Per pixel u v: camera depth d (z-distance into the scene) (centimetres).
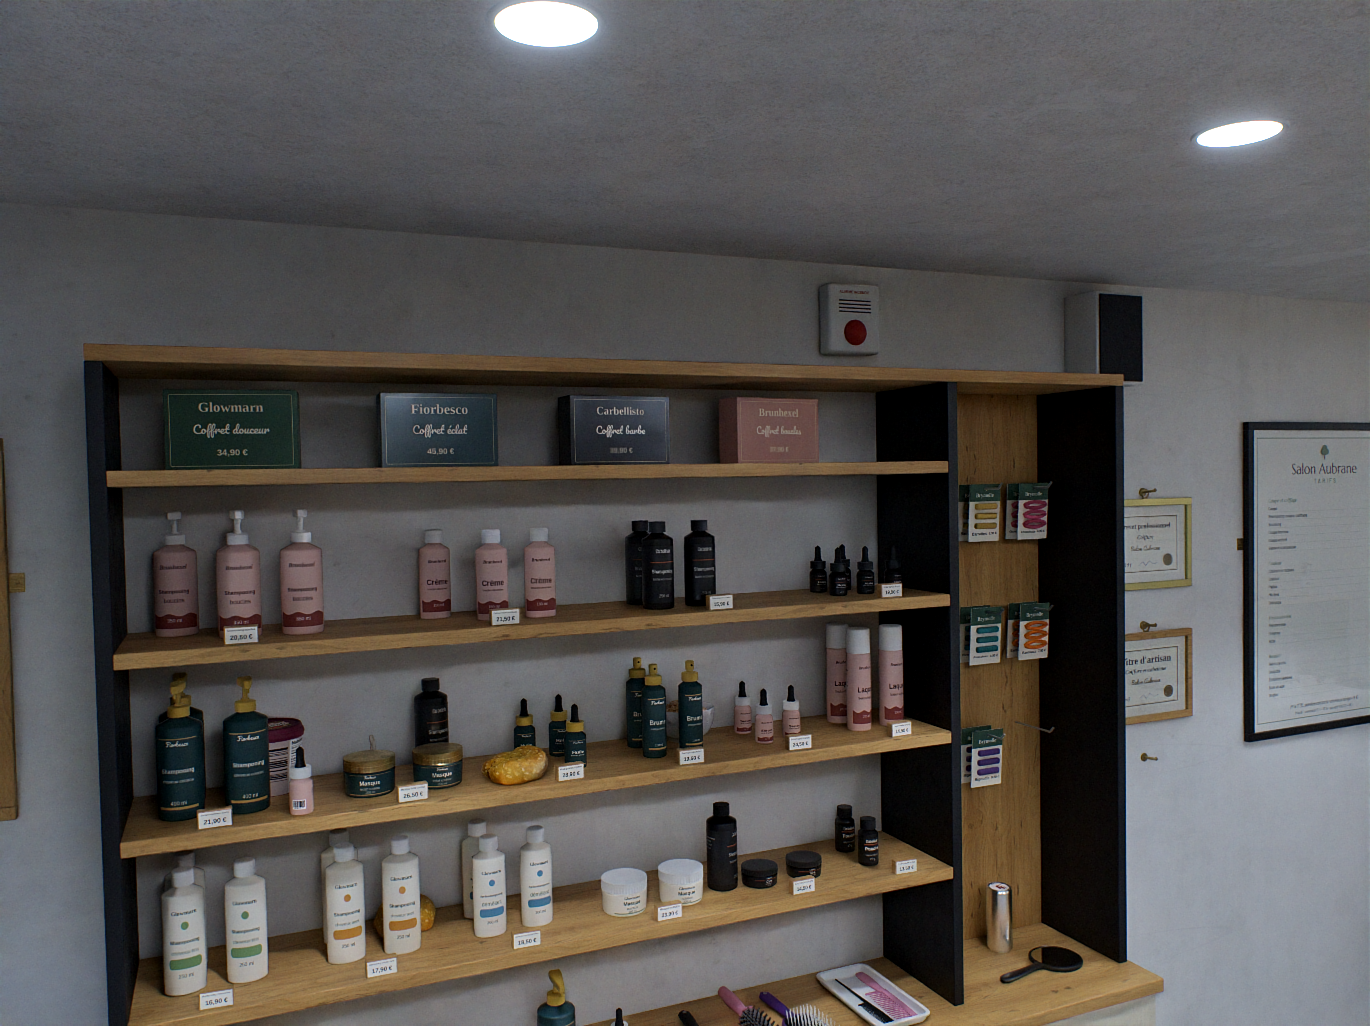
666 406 200.3
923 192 175.8
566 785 183.4
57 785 175.8
